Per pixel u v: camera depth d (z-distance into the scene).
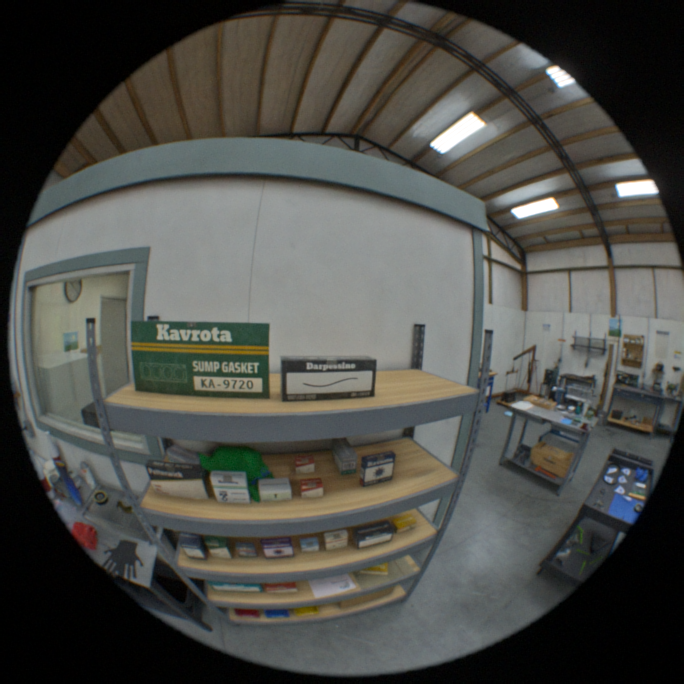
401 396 0.685
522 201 3.815
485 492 1.997
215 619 0.441
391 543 0.749
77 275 0.532
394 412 0.602
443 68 1.532
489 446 3.042
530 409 2.262
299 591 0.657
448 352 1.197
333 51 1.383
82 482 0.477
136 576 0.220
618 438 1.953
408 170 0.995
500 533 1.319
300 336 0.938
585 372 3.680
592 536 0.582
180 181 0.691
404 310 1.084
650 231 1.382
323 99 2.482
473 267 1.222
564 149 1.806
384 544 0.745
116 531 0.370
